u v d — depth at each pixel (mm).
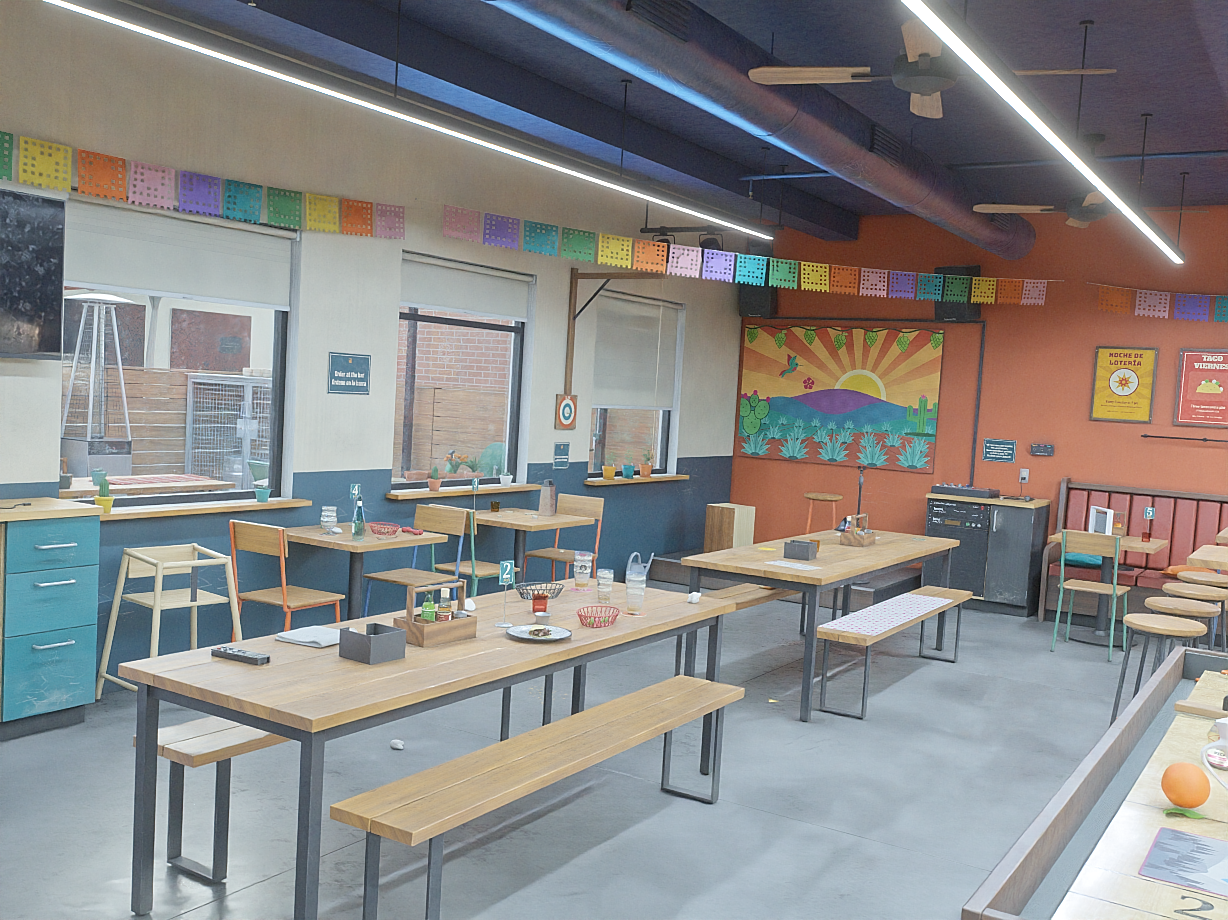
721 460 11012
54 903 3477
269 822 4193
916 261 10197
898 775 5148
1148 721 3468
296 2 4903
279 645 3714
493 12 5307
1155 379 9189
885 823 4550
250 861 3854
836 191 9326
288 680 3304
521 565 7696
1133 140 7022
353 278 6813
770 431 10965
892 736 5747
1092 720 6273
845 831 4440
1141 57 5401
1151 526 9169
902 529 10333
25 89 5075
